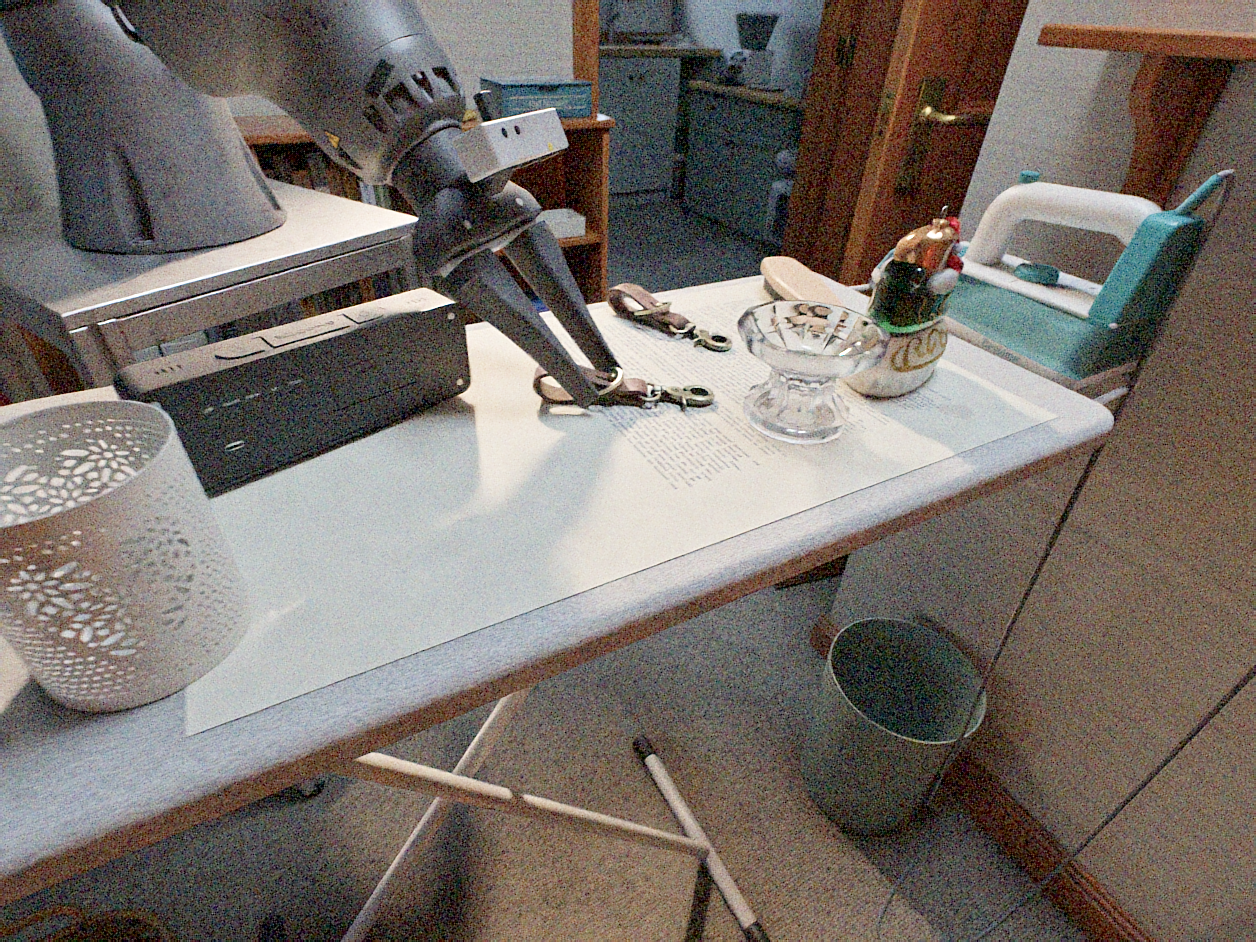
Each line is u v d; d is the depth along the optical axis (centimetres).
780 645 140.8
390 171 41.7
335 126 39.1
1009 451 44.9
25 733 25.8
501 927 96.5
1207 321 67.1
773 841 107.7
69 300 61.1
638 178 426.7
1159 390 72.5
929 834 109.5
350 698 27.6
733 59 365.7
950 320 63.7
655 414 47.3
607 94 389.1
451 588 32.8
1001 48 95.4
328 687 28.0
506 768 116.4
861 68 199.9
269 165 135.5
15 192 128.8
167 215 71.4
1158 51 55.0
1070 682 91.3
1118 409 58.6
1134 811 87.9
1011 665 99.2
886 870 104.7
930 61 91.8
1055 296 56.1
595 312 62.3
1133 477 77.2
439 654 29.5
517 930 96.2
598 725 123.9
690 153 394.9
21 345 85.1
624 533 36.6
